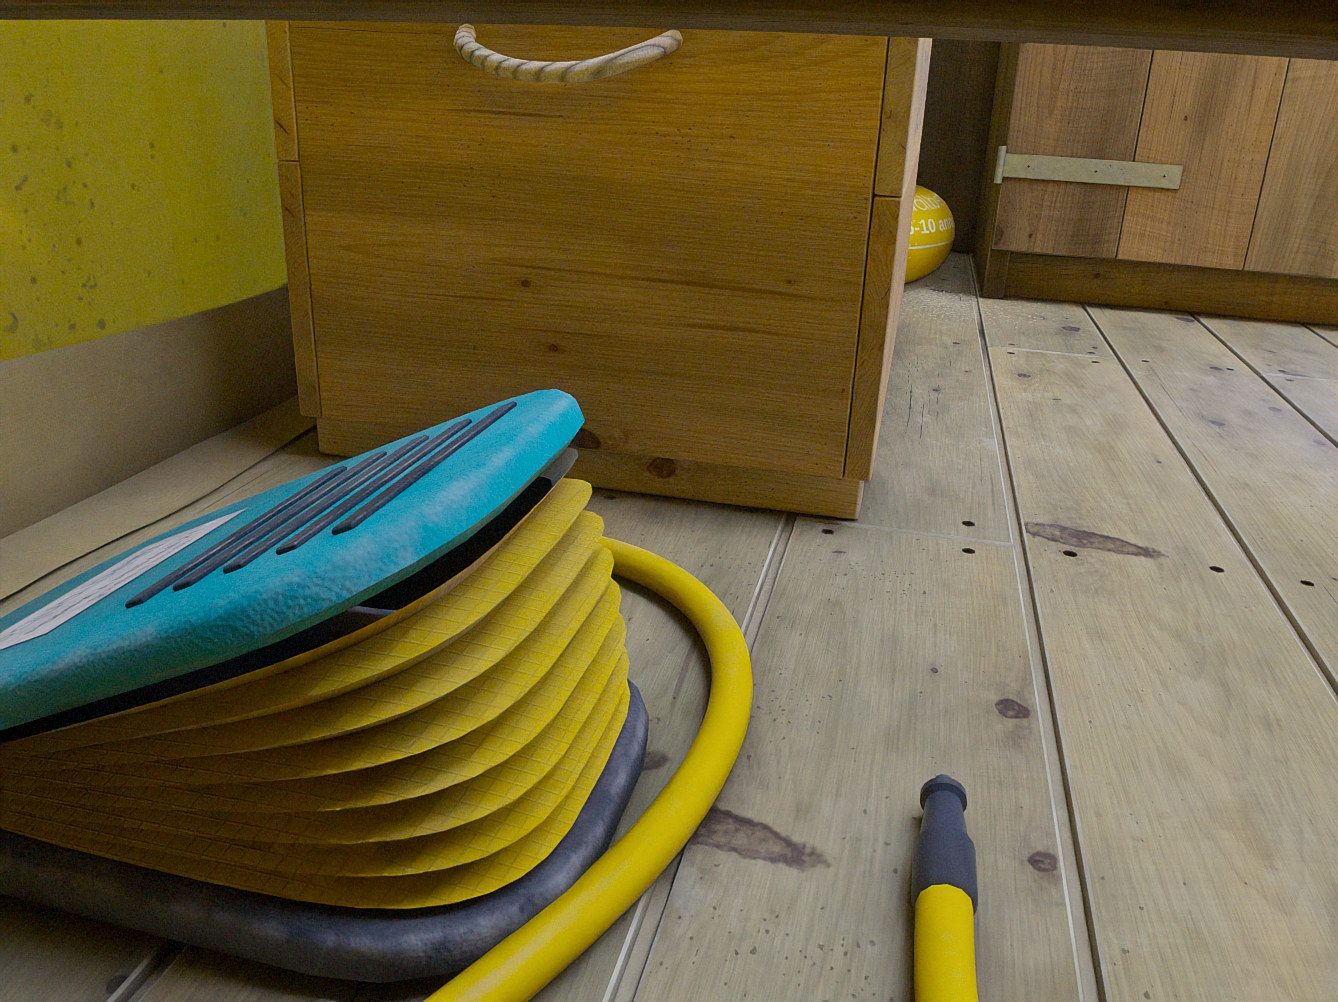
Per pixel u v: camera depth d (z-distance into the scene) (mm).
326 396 684
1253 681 482
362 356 667
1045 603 549
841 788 397
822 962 317
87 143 586
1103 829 380
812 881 350
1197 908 343
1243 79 1179
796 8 97
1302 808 394
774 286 590
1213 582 580
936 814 357
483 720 289
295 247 650
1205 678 483
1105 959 321
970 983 290
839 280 580
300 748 286
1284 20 88
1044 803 393
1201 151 1216
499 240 618
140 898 302
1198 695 469
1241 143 1203
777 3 97
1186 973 317
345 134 615
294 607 256
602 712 364
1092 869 360
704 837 369
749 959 317
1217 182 1225
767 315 597
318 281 655
